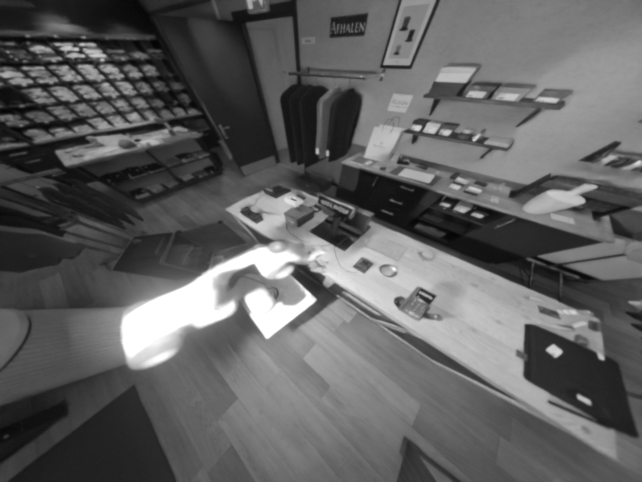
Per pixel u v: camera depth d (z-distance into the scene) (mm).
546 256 1719
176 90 3337
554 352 617
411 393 1175
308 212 1075
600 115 985
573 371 581
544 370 584
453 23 1034
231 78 2062
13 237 946
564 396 538
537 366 591
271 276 454
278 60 2764
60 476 954
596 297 1615
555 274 1784
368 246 1008
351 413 1113
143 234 2193
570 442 1021
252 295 621
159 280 1784
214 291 392
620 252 1351
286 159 3786
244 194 2860
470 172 1596
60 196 1176
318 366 1281
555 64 945
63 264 1935
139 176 2421
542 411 544
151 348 340
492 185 1535
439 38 1108
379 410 1121
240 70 2065
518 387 583
